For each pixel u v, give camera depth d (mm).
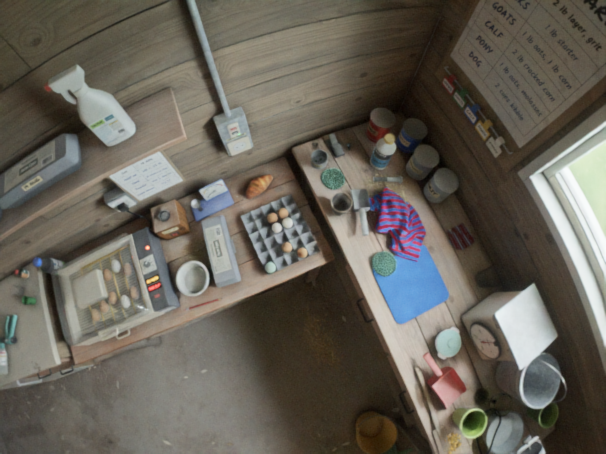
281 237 1240
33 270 1099
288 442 1726
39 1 331
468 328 1048
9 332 993
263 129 1095
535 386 919
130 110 694
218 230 1181
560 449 922
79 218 1041
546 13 463
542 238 826
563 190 738
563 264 766
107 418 1725
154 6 483
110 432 1698
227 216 1270
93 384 1786
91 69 539
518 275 1002
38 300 1064
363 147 1272
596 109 481
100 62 536
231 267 1144
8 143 561
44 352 1006
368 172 1240
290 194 1264
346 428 1751
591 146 581
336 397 1807
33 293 1071
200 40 598
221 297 1183
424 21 810
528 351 804
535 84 609
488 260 1145
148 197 1083
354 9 693
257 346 1890
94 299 976
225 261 1149
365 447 1571
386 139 1063
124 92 654
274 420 1765
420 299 1100
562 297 805
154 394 1789
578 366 781
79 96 489
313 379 1838
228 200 1278
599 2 331
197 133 953
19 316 1041
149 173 952
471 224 1185
